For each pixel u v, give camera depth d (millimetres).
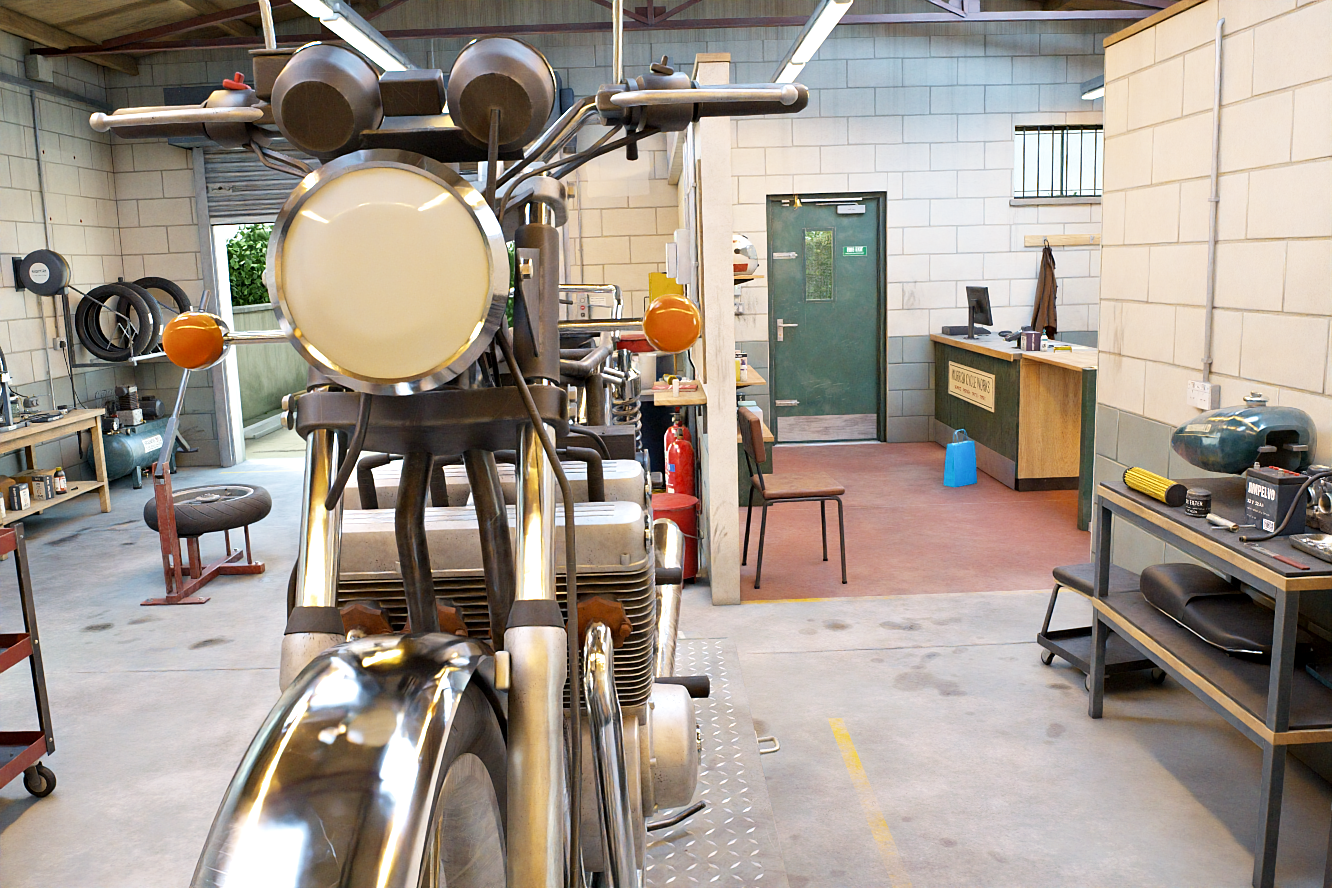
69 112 7782
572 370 1578
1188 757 3178
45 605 5079
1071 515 6205
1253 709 2516
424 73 872
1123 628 3214
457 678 707
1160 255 3911
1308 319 3017
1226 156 3422
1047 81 8381
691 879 1591
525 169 989
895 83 8377
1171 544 3910
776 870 1607
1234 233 3396
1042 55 8351
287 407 904
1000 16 7291
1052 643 3843
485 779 894
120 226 8504
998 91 8391
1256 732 2488
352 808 566
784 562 5444
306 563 864
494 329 785
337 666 697
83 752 3455
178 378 8712
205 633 4616
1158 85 3865
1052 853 2697
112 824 2983
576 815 784
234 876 536
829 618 4567
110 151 8392
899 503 6665
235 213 8448
